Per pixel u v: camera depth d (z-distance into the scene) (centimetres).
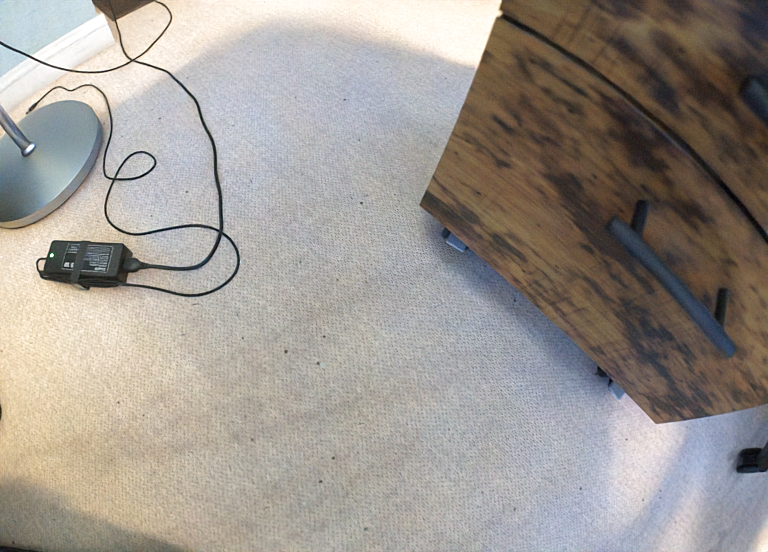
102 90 63.6
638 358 21.6
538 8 15.7
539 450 29.2
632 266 19.1
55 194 46.4
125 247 42.1
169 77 64.1
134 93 62.2
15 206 45.2
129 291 41.4
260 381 35.8
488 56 20.6
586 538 21.5
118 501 27.5
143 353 37.3
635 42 12.2
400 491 28.7
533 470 28.1
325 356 37.2
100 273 39.6
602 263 21.5
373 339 38.1
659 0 9.8
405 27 72.1
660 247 16.4
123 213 47.7
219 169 51.4
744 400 11.5
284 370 36.5
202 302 40.8
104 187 50.3
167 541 25.4
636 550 18.0
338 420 33.4
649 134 14.1
